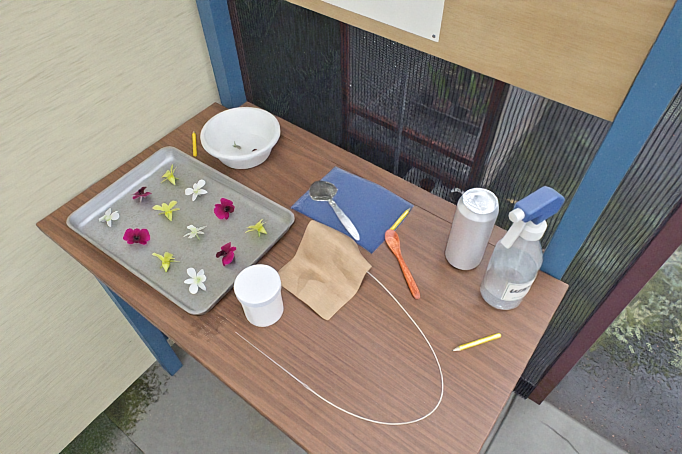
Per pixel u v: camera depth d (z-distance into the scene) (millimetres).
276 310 793
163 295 853
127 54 975
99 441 1400
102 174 1061
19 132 875
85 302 1195
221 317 824
